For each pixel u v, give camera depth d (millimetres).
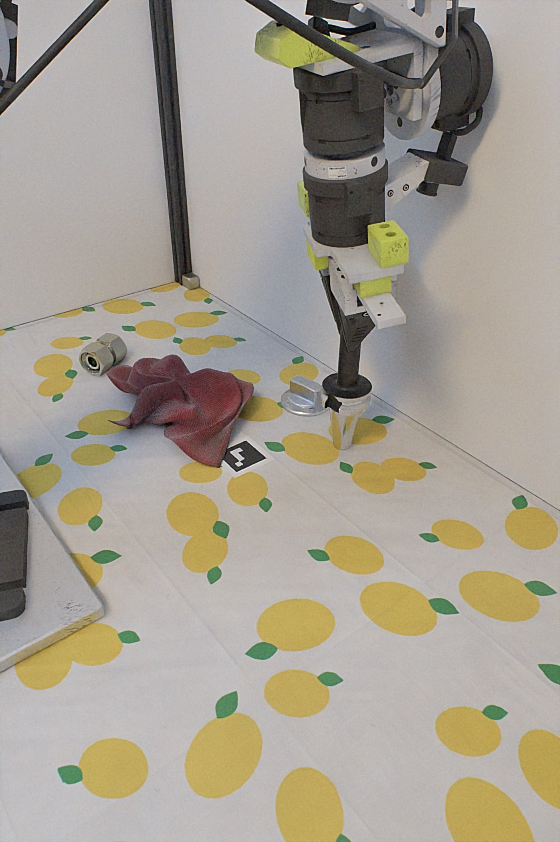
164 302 890
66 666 430
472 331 563
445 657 438
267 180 718
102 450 620
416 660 436
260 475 592
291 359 765
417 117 436
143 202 857
